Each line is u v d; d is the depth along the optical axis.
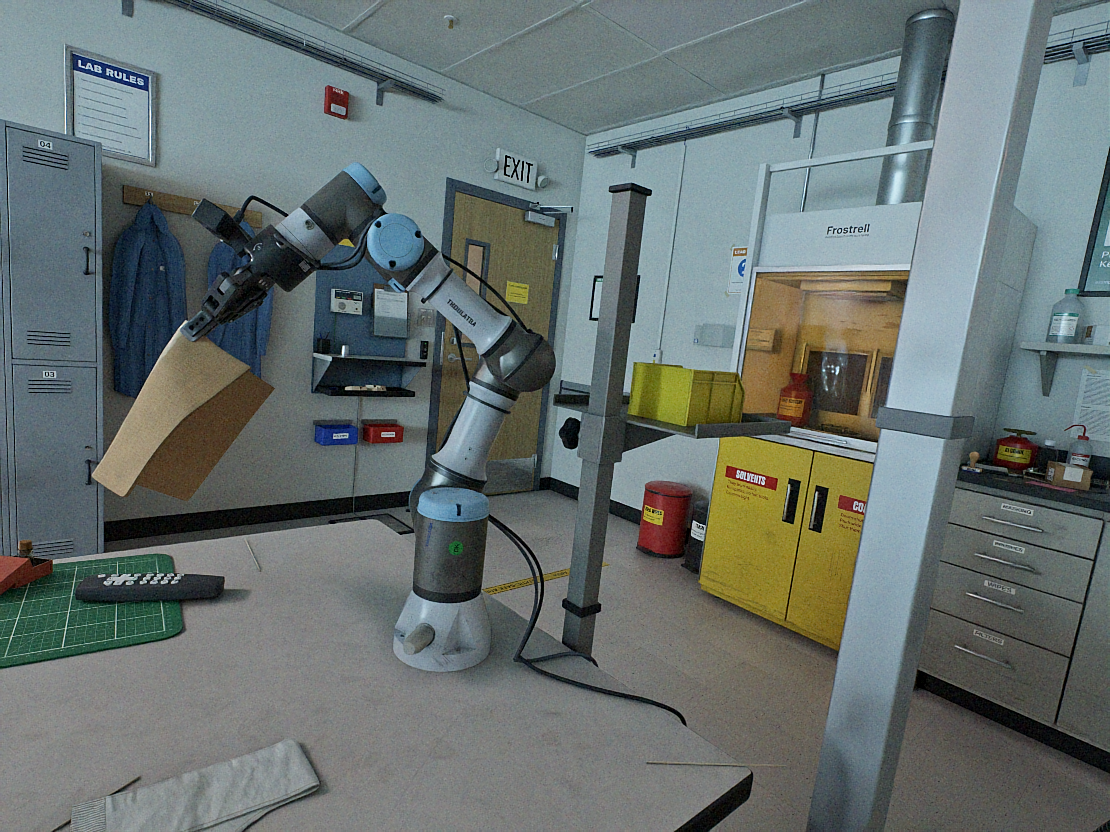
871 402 2.961
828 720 0.597
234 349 3.156
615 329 0.763
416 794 0.541
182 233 2.969
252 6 2.992
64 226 2.326
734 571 2.899
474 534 0.743
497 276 4.212
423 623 0.739
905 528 0.541
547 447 4.830
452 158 3.843
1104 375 2.379
